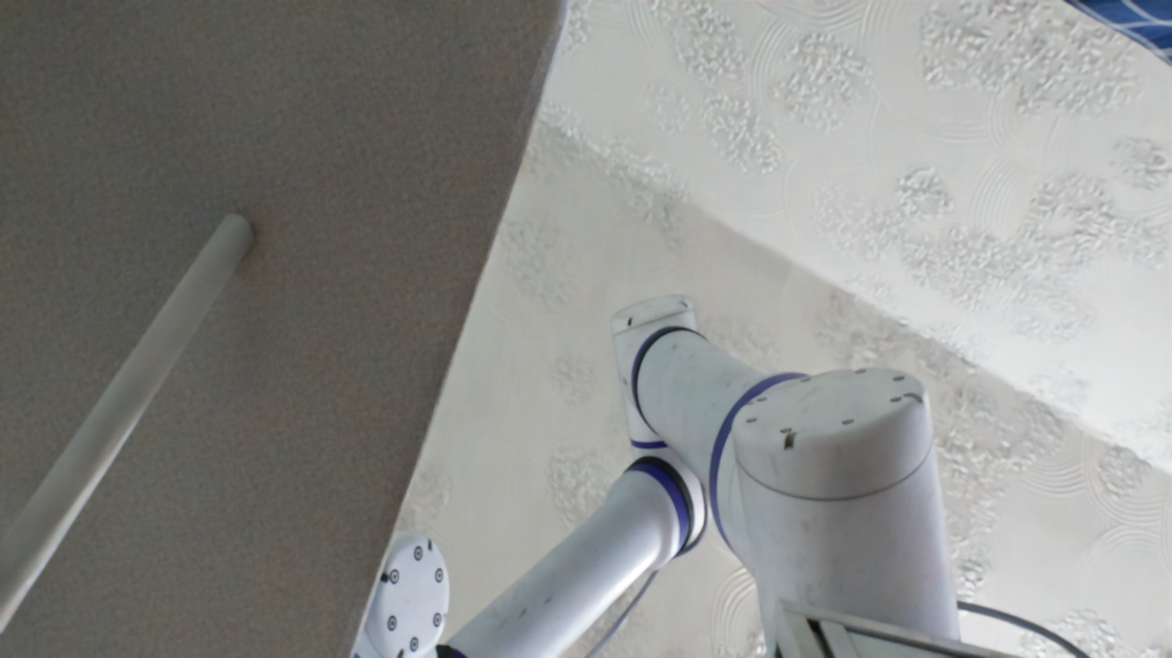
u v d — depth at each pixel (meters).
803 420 0.785
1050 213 1.970
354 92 0.673
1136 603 2.334
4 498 0.708
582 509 2.298
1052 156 1.896
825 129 1.998
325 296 0.691
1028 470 2.292
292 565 0.715
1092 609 2.335
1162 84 1.755
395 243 0.686
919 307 2.208
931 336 2.248
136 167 0.679
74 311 0.691
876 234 2.119
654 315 1.362
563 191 2.207
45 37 0.668
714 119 2.059
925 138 1.949
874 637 0.615
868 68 1.891
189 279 0.631
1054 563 2.321
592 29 2.011
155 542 0.713
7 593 0.493
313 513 0.710
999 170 1.945
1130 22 0.757
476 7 0.667
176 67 0.671
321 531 0.712
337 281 0.690
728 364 1.103
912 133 1.950
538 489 2.294
